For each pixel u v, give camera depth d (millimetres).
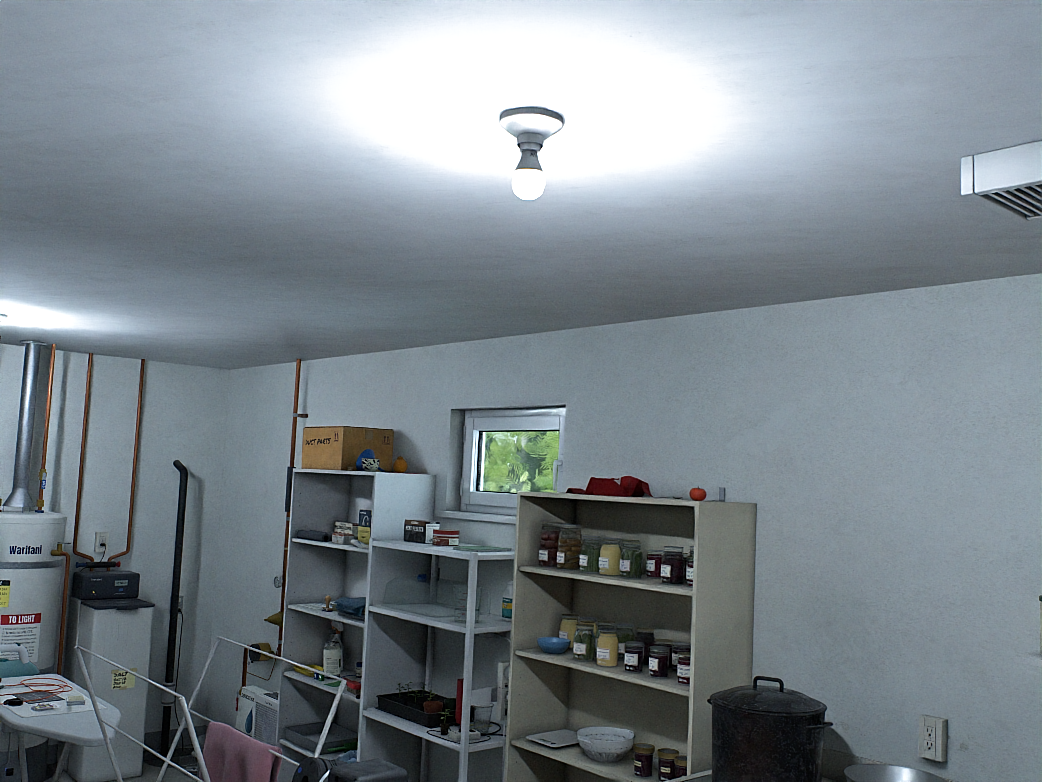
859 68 1514
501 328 4310
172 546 6382
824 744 3173
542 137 1779
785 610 3327
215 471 6593
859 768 2766
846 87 1588
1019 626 2761
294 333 4764
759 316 3517
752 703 2867
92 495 6066
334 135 1928
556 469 4251
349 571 5340
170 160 2131
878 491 3117
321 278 3370
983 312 2920
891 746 3006
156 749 6253
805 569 3285
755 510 3442
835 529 3216
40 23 1483
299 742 4969
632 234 2589
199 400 6538
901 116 1698
